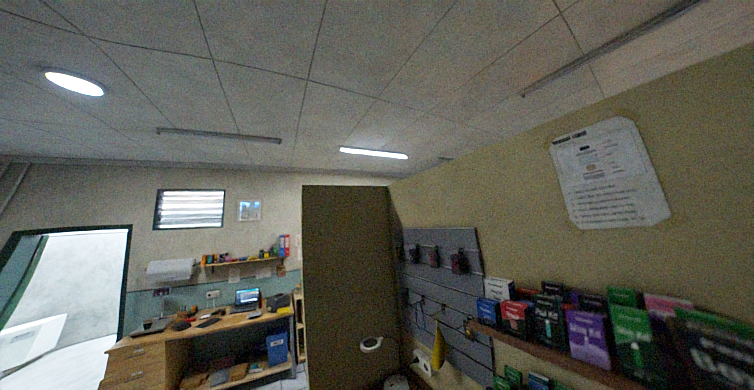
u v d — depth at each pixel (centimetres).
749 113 26.5
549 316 41.4
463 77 140.8
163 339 151.9
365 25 94.8
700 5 76.4
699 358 22.6
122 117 131.3
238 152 237.0
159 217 225.4
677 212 32.1
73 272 265.7
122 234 312.7
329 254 114.3
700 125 29.7
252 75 118.5
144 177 220.1
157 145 187.3
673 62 118.9
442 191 96.6
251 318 201.5
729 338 21.7
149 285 199.1
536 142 59.2
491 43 110.0
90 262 278.8
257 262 269.2
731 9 85.5
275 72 119.5
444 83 146.7
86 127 133.2
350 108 170.5
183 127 163.3
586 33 99.0
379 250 131.8
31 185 164.8
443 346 82.9
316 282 106.7
